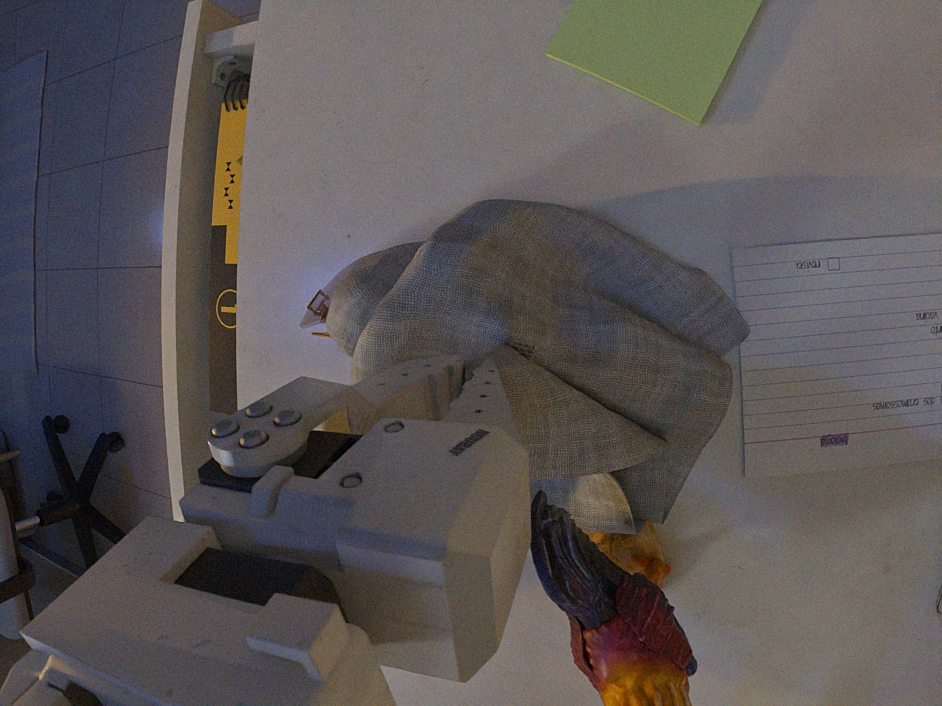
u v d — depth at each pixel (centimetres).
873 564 21.2
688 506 23.7
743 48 20.6
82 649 6.5
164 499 138.6
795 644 22.7
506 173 24.5
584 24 22.1
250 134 28.5
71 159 138.4
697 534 23.7
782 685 23.0
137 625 7.0
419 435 11.3
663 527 24.2
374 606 9.1
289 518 9.5
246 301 29.7
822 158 20.2
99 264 137.3
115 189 132.5
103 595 7.7
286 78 27.4
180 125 33.0
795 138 20.5
